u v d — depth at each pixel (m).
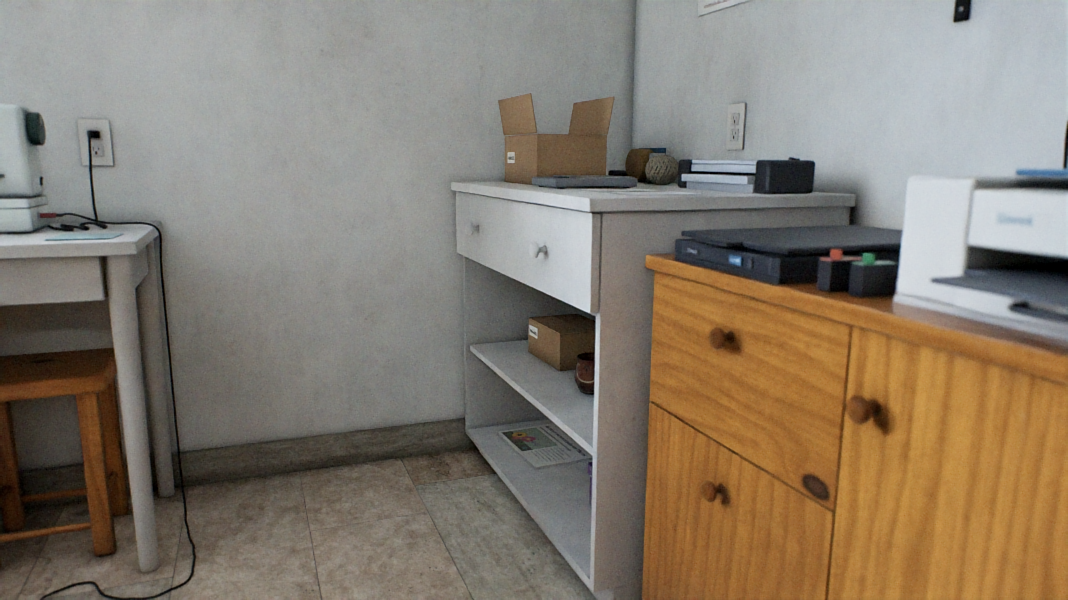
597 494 1.440
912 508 0.832
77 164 1.878
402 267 2.223
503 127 2.121
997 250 0.826
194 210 1.993
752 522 1.109
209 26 1.926
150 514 1.650
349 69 2.067
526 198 1.600
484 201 1.926
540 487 1.910
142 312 1.927
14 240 1.487
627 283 1.378
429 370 2.313
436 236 2.242
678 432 1.290
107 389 1.863
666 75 2.195
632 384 1.422
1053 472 0.680
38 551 1.754
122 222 1.749
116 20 1.851
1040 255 0.852
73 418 1.981
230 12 1.937
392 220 2.186
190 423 2.090
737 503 1.141
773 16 1.742
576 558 1.572
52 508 1.968
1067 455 0.667
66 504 1.991
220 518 1.920
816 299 0.936
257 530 1.859
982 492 0.749
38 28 1.797
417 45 2.120
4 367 1.703
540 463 2.043
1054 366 0.661
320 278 2.143
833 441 0.940
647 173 1.982
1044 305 0.720
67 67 1.833
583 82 2.319
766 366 1.055
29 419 1.945
